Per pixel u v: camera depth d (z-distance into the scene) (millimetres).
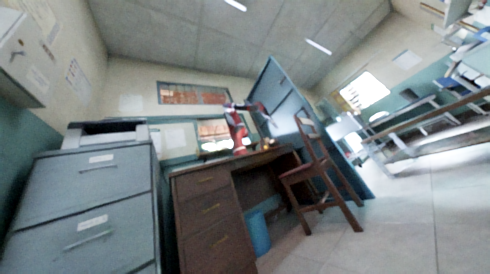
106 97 1468
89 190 618
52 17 856
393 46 3131
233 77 2900
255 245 975
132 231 608
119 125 899
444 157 1243
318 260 686
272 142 1562
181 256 663
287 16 2278
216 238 763
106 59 1696
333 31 2965
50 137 754
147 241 612
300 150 1636
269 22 2249
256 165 1499
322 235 881
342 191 1265
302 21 2466
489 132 907
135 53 1899
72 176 618
